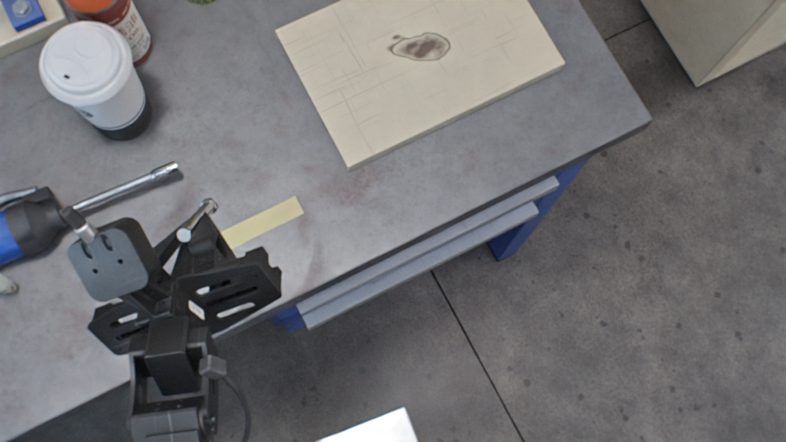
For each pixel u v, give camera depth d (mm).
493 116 1126
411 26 1129
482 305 1926
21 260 1061
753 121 2051
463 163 1110
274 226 1081
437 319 1915
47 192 1056
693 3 1888
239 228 1079
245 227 1080
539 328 1918
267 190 1093
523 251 1958
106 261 617
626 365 1905
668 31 2032
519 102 1132
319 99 1101
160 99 1117
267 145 1107
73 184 1086
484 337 1909
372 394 1872
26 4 1084
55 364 1033
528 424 1868
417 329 1908
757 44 1934
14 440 1024
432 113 1101
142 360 640
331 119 1095
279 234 1080
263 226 1081
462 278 1939
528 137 1121
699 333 1927
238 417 1851
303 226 1083
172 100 1117
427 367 1889
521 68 1120
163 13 1145
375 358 1890
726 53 1861
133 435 613
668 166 2018
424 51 1120
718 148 2032
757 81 2076
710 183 2011
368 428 1141
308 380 1875
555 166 1113
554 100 1134
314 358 1886
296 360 1884
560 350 1908
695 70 2003
